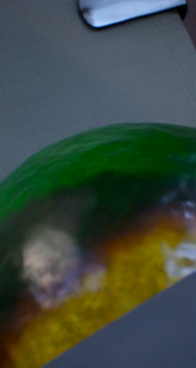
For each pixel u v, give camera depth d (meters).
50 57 0.229
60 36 0.232
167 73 0.235
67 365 0.053
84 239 0.089
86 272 0.087
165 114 0.230
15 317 0.089
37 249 0.092
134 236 0.087
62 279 0.087
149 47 0.237
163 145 0.102
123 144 0.104
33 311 0.088
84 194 0.094
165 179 0.094
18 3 0.234
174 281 0.084
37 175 0.104
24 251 0.093
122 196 0.092
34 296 0.088
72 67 0.229
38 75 0.226
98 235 0.089
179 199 0.091
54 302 0.087
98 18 0.235
